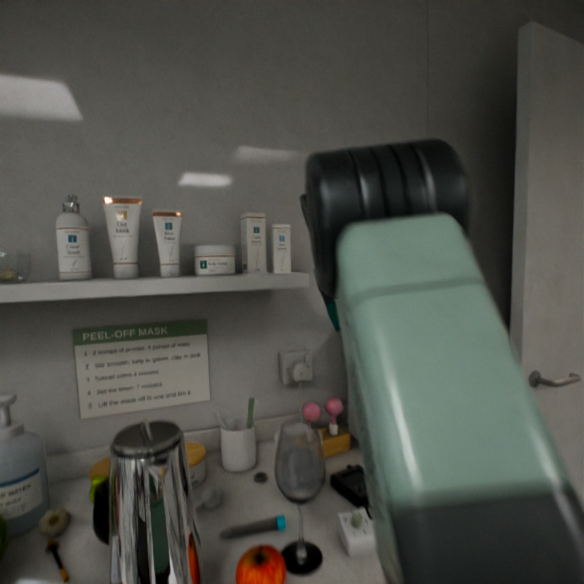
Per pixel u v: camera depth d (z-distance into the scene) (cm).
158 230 74.8
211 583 54.1
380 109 104.5
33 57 74.1
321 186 21.1
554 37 99.0
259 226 84.1
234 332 94.6
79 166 78.9
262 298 96.6
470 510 13.1
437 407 15.1
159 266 86.7
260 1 89.7
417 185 20.7
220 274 78.0
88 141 79.1
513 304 105.0
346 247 20.2
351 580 54.1
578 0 131.0
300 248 99.2
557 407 113.8
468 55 114.3
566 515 12.8
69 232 69.1
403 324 17.2
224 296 92.9
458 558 12.4
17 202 75.3
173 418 90.8
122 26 79.4
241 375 96.3
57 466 80.7
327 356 105.0
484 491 13.4
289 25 92.8
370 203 20.7
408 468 14.1
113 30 78.8
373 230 20.2
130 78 80.9
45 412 80.5
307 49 95.1
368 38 101.2
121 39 79.6
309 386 103.8
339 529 62.2
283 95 93.9
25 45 73.4
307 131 97.1
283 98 94.0
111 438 86.0
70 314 80.7
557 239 106.6
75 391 82.3
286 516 68.5
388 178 20.9
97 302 82.5
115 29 79.0
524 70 97.4
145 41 81.3
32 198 76.2
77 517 69.0
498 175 123.1
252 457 84.9
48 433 81.0
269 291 97.1
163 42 82.7
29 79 74.2
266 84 92.1
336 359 106.2
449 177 20.7
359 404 18.5
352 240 20.1
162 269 75.5
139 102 82.0
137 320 85.9
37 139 75.6
